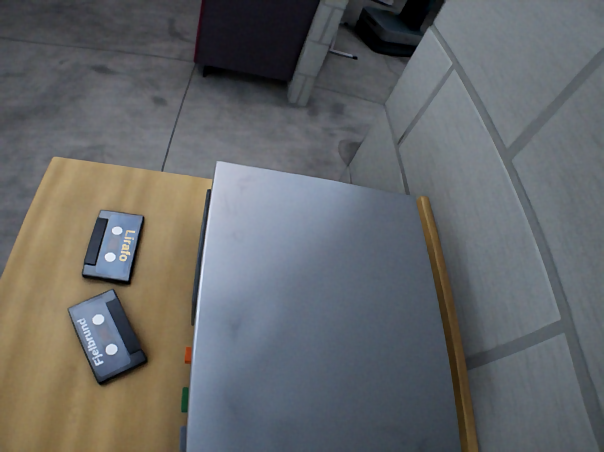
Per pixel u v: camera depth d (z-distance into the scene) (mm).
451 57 568
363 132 2202
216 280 323
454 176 534
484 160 470
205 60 1949
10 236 1187
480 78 489
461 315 473
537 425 308
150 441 330
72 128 1559
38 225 415
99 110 1672
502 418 357
